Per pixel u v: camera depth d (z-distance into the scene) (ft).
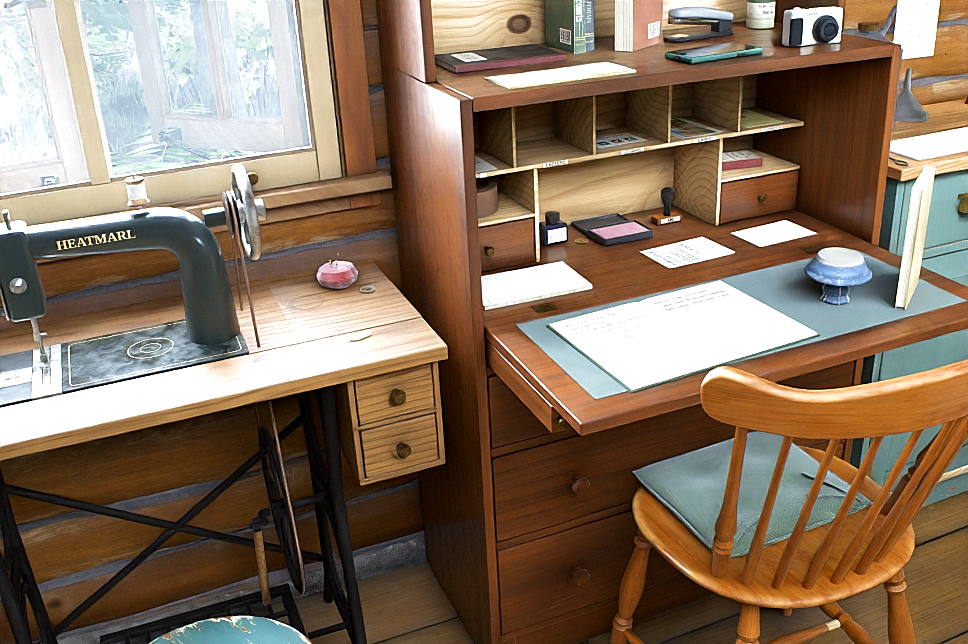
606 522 5.996
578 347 4.837
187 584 6.522
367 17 5.595
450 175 4.919
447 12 5.668
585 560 6.050
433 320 5.736
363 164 5.840
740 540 4.890
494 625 5.947
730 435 6.137
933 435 7.168
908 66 7.300
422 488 6.857
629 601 5.657
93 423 4.318
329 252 6.065
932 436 7.168
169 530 5.855
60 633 6.323
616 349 4.786
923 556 6.959
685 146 6.505
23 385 4.667
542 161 5.730
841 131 6.026
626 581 5.621
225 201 4.849
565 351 4.830
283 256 5.970
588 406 4.341
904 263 4.996
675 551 4.919
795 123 6.311
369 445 4.986
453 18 5.696
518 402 5.385
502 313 5.273
